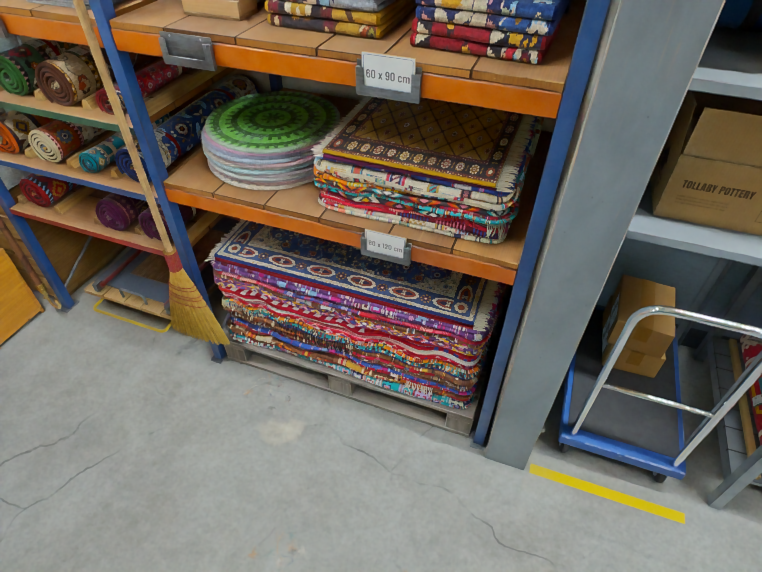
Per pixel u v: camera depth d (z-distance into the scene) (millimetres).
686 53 846
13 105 1617
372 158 1341
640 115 935
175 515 1745
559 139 1064
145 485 1822
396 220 1442
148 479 1838
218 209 1595
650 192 1524
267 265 1778
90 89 1617
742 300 1978
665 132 938
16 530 1703
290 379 2165
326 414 2042
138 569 1620
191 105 1901
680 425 1826
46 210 2037
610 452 1756
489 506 1775
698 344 2279
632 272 2158
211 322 1950
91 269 2614
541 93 1018
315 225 1489
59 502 1774
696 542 1688
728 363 2028
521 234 1418
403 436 1972
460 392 1836
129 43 1297
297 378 2144
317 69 1159
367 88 1127
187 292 1855
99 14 1269
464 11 1054
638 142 967
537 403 1587
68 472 1855
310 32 1208
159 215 1647
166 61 1273
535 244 1258
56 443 1939
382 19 1152
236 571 1618
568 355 1403
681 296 2149
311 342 1950
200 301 1888
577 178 1058
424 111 1551
